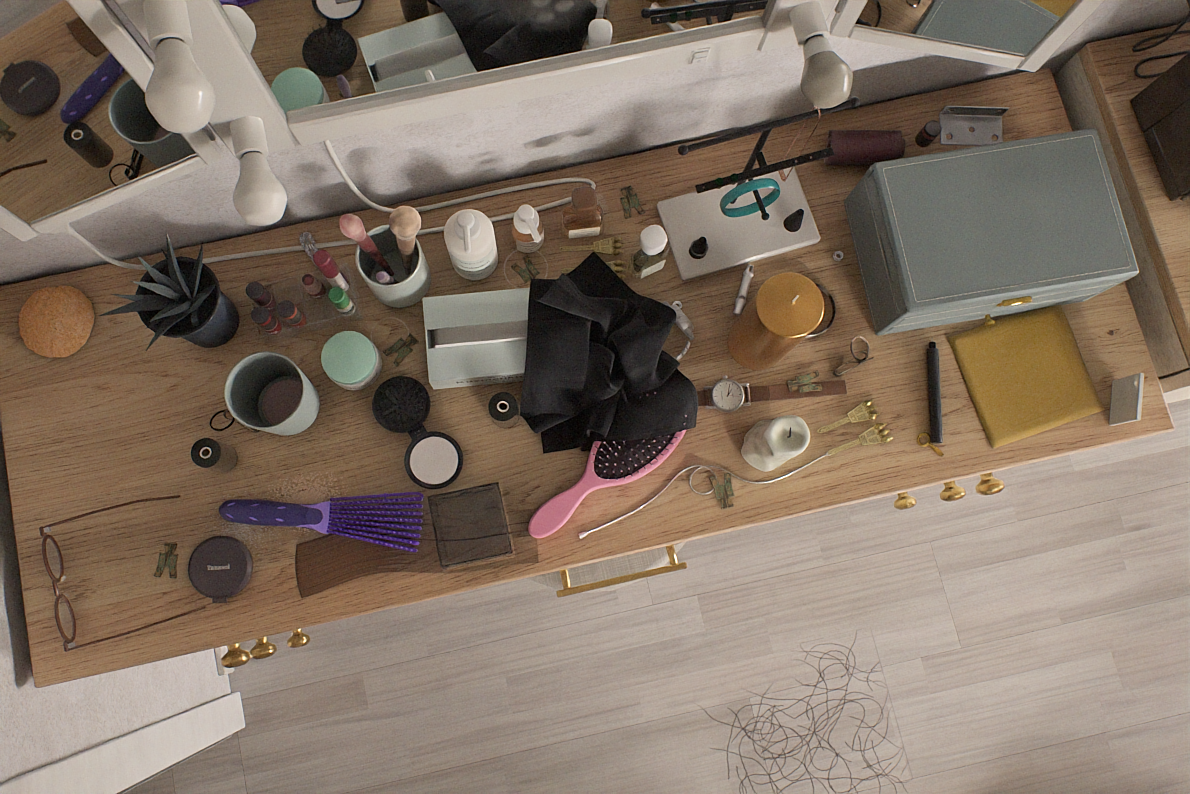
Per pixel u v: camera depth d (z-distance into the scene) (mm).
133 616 1176
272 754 1857
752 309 1081
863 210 1210
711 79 1141
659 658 1892
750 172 1100
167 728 1516
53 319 1222
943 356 1238
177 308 1100
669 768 1855
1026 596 1916
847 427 1221
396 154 1150
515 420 1195
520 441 1216
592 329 1215
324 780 1849
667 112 1202
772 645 1897
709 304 1249
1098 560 1929
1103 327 1245
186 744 1574
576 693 1880
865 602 1913
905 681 1886
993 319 1247
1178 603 1915
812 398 1227
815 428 1220
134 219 1164
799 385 1226
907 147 1289
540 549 1192
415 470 1201
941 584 1920
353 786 1847
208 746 1733
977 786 1851
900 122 1296
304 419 1170
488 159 1220
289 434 1201
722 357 1236
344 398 1225
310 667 1887
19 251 1180
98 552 1189
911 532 1938
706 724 1870
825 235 1266
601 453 1197
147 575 1184
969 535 1937
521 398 1181
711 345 1239
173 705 1601
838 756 1860
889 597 1915
